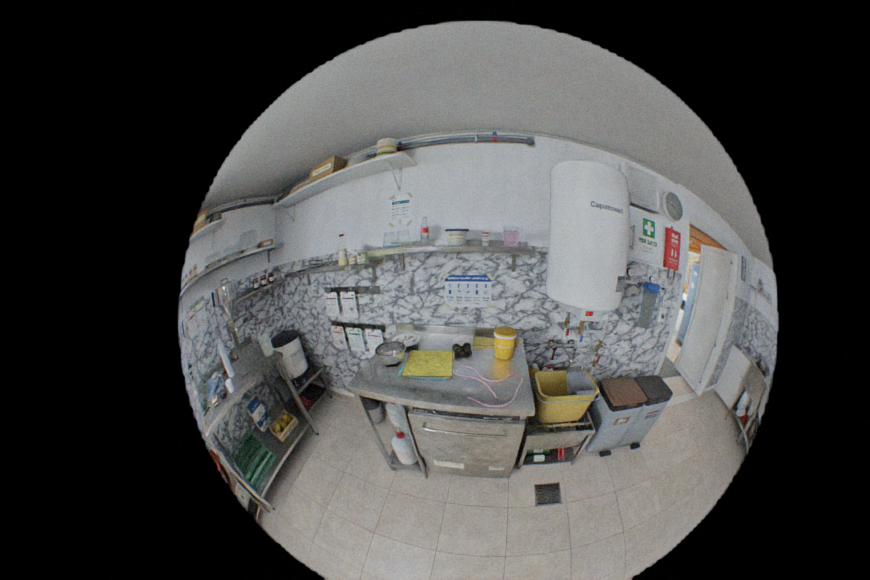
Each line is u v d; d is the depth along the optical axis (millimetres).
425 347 1312
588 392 1127
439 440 1044
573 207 787
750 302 911
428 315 1479
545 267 1288
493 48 195
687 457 916
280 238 1317
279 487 659
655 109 230
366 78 266
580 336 1204
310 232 1295
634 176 942
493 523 917
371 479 1146
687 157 426
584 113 573
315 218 1248
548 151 992
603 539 599
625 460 1227
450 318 1473
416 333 1490
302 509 610
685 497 508
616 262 806
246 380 698
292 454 1066
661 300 1259
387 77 313
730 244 843
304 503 678
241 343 978
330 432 1474
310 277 1446
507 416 943
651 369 1495
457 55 243
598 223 751
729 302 1148
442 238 1278
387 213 1231
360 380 960
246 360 863
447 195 1170
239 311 965
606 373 1540
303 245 1340
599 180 672
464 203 1183
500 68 337
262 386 1224
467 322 1474
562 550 623
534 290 1351
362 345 1596
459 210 1203
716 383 1512
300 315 1607
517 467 1362
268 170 595
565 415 1216
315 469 1043
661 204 980
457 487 1200
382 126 767
